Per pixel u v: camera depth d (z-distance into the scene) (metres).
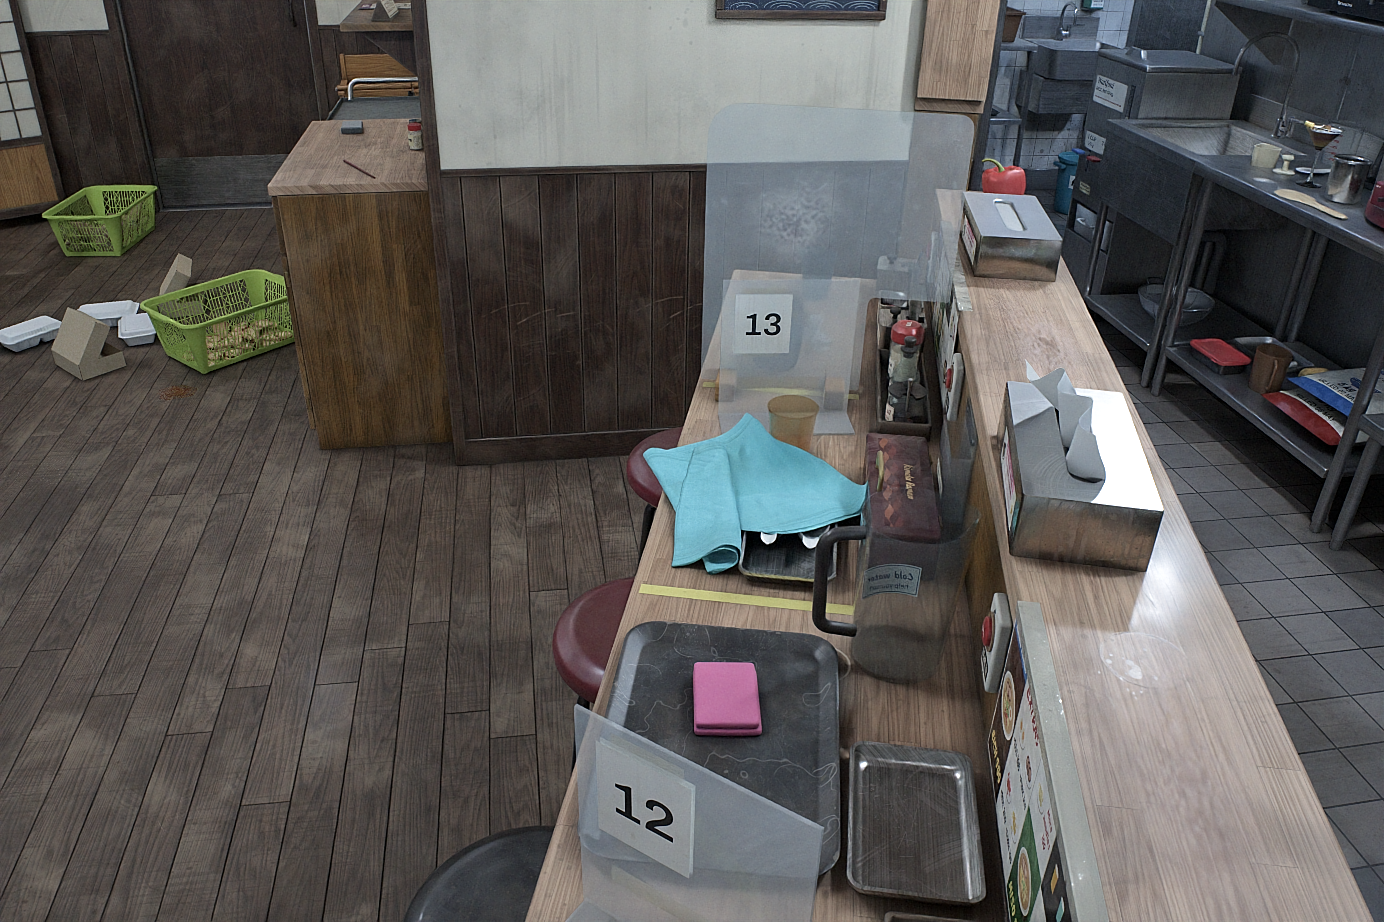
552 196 2.920
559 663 1.617
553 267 3.021
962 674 1.154
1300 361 3.607
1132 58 4.031
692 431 1.624
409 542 2.918
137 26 5.079
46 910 1.870
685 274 3.096
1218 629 0.912
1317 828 0.721
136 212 5.109
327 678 2.433
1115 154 3.920
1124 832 0.717
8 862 1.956
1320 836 0.715
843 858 0.938
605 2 2.692
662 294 3.115
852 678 1.146
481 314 3.056
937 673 1.155
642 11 2.717
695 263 3.084
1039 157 6.112
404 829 2.063
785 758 1.036
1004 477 1.103
